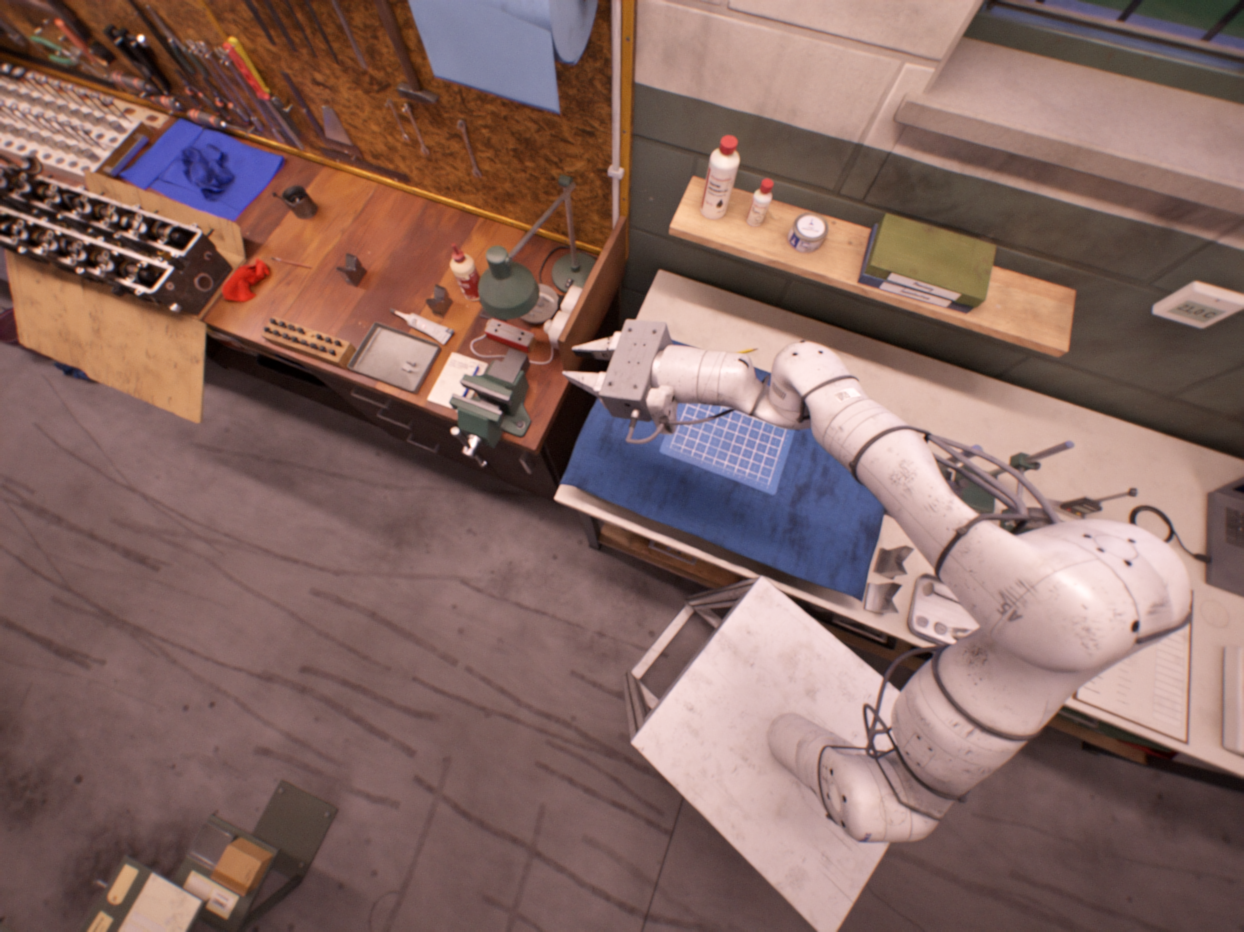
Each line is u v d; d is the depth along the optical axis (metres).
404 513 2.028
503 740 1.760
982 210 0.879
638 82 0.909
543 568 1.953
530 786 1.714
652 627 1.880
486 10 0.673
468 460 1.849
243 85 1.279
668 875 1.630
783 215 0.984
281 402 2.193
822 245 0.960
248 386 2.219
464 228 1.394
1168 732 0.957
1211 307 0.837
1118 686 0.984
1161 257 0.836
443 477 2.077
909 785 0.565
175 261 1.199
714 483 1.032
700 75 0.856
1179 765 1.454
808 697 0.890
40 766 1.742
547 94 0.754
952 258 0.890
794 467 1.042
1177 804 1.686
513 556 1.969
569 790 1.709
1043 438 1.159
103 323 1.367
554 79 0.728
